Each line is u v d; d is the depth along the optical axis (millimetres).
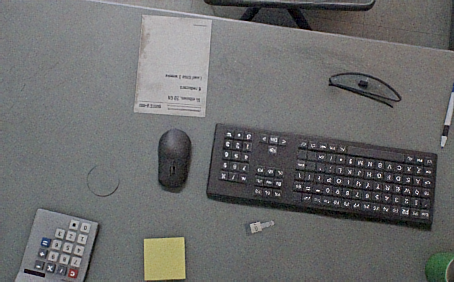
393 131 1045
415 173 1012
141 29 1057
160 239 992
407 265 1009
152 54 1050
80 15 1058
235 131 1012
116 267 992
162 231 1004
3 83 1034
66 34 1051
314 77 1055
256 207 1016
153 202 1011
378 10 1862
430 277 979
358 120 1046
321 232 1013
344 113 1047
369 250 1011
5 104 1028
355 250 1010
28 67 1040
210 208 1013
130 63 1047
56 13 1057
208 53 1054
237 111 1041
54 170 1013
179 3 1842
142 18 1060
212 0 1376
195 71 1048
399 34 1852
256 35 1063
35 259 973
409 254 1012
